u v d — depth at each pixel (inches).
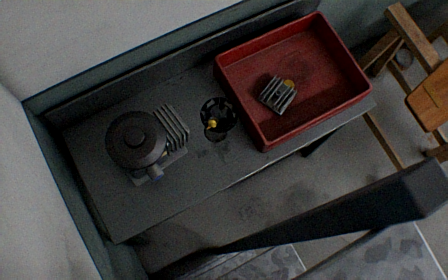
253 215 85.74
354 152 91.06
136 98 57.51
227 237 84.14
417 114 62.52
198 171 55.43
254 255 44.62
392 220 11.14
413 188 9.80
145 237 75.47
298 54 60.94
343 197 14.99
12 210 25.95
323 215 16.07
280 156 56.82
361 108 59.67
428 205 9.72
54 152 51.31
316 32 61.77
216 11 50.11
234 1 50.09
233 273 27.40
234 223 85.01
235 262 44.27
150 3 41.77
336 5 67.70
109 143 47.26
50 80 44.85
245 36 58.62
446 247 86.73
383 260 12.00
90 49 43.64
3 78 39.74
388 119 93.84
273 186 87.68
